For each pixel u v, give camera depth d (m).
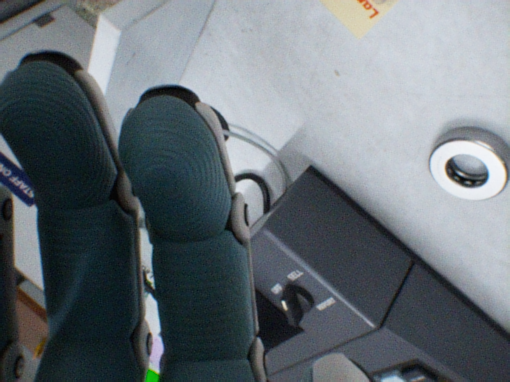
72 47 1.806
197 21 0.389
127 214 0.087
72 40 1.819
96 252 0.083
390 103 0.363
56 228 0.082
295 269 0.401
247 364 0.083
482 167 0.355
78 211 0.081
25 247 1.450
